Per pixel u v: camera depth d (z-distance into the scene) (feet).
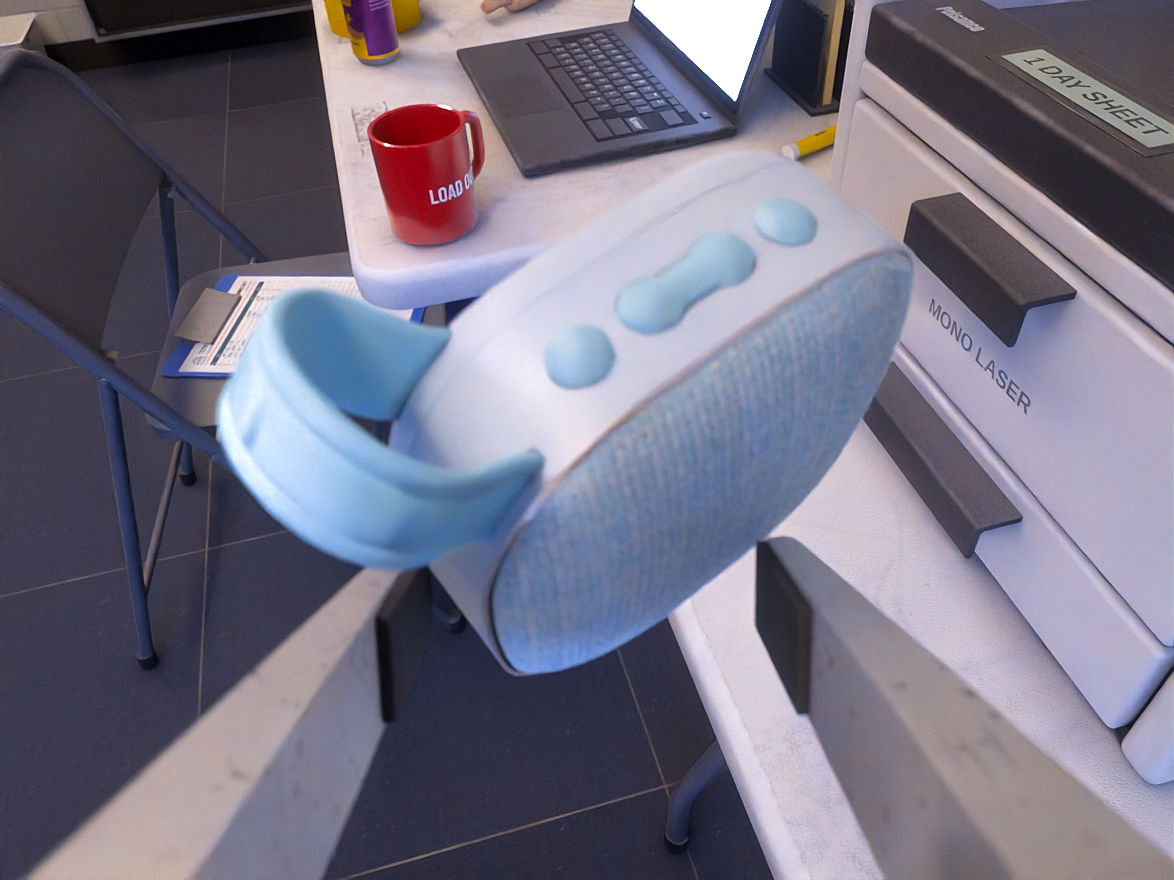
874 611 0.383
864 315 0.407
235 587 4.818
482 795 3.924
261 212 7.717
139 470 5.506
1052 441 1.366
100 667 4.500
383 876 3.700
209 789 0.255
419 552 0.326
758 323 0.369
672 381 0.356
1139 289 1.157
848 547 1.740
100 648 4.582
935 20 1.532
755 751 1.453
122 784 4.049
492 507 0.349
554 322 0.371
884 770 0.305
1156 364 1.140
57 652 4.579
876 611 0.383
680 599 0.508
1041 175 1.284
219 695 4.350
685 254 0.384
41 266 3.181
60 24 9.931
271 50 10.430
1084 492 1.322
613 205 2.718
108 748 4.180
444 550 0.338
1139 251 1.144
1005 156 1.349
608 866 3.681
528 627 0.427
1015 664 1.540
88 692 4.401
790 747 1.454
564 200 2.755
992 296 1.294
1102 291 1.232
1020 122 1.302
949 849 0.250
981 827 0.229
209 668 4.462
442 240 2.581
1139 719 1.341
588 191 2.787
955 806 0.245
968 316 1.504
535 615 0.417
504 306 0.379
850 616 0.378
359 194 2.851
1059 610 1.439
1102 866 0.213
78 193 3.586
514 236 2.621
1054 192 1.267
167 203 4.196
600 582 0.410
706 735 4.068
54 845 3.865
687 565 0.470
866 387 0.459
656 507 0.384
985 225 1.378
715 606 1.658
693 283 0.371
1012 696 1.498
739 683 1.542
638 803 3.862
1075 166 1.218
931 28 1.508
